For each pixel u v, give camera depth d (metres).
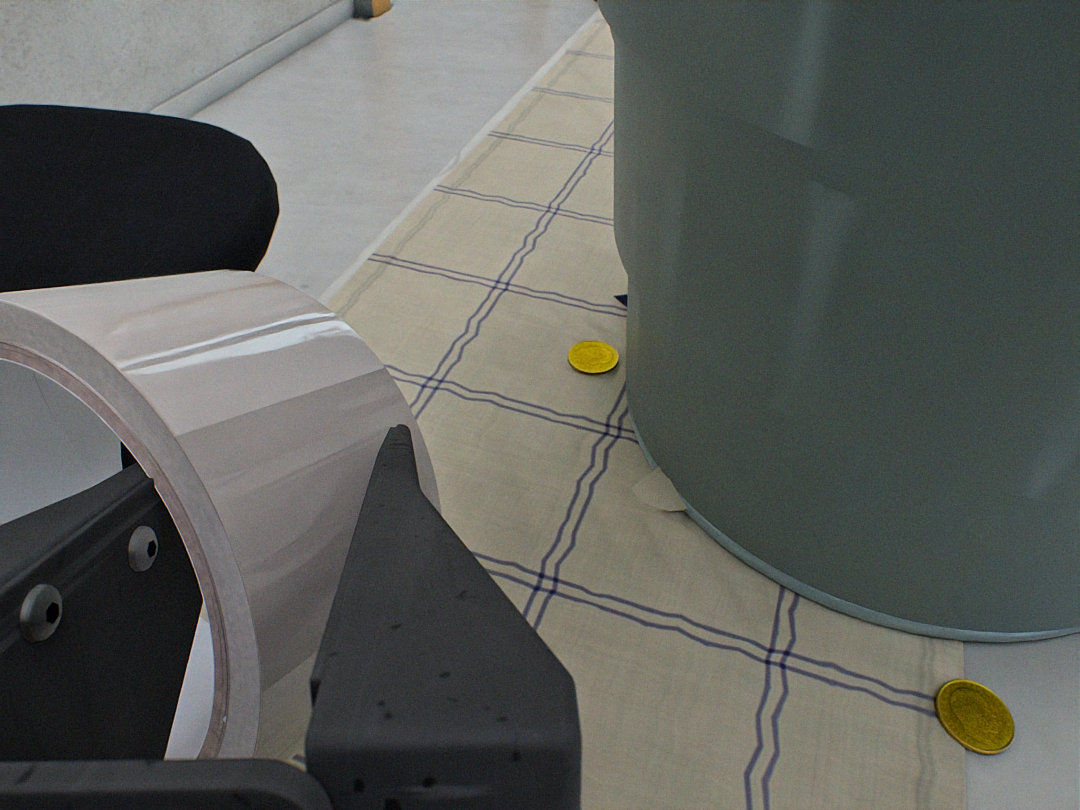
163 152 0.803
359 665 0.068
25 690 0.084
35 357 0.115
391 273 0.399
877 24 0.136
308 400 0.129
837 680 0.245
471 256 0.411
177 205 0.733
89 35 1.921
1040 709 0.240
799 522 0.241
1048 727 0.236
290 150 2.143
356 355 0.144
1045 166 0.134
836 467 0.218
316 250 1.794
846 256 0.171
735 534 0.267
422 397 0.334
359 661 0.069
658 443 0.286
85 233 0.696
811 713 0.237
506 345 0.359
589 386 0.340
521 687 0.065
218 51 2.334
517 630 0.073
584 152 0.496
